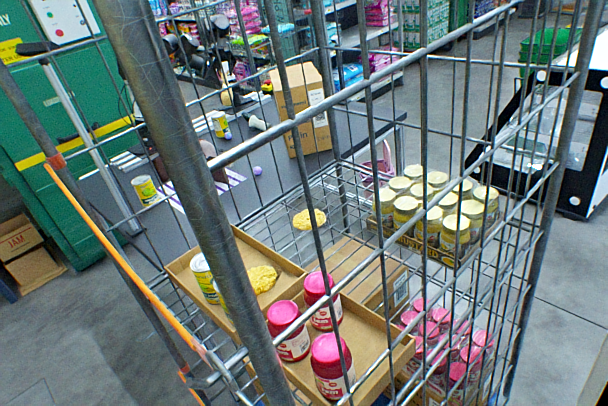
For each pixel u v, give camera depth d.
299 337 0.742
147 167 1.898
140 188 1.544
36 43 1.071
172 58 6.071
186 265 1.063
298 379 0.705
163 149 0.228
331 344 0.667
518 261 0.892
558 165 0.851
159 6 5.547
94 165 2.478
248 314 0.315
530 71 3.023
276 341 0.368
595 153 2.054
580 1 0.619
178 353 1.194
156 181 1.766
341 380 0.662
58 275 2.729
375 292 1.270
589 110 1.998
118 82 2.432
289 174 1.618
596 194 2.200
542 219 0.946
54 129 2.282
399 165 2.083
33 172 2.276
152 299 0.491
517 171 2.449
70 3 2.118
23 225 2.773
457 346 1.202
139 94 0.209
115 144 2.537
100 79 2.359
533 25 0.529
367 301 1.247
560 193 2.306
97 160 1.285
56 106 2.251
